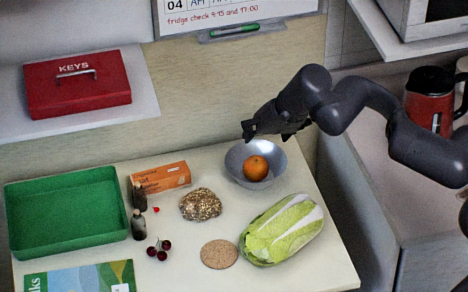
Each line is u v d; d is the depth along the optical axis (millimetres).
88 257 2327
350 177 2477
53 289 2247
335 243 2351
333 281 2260
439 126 2274
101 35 2272
